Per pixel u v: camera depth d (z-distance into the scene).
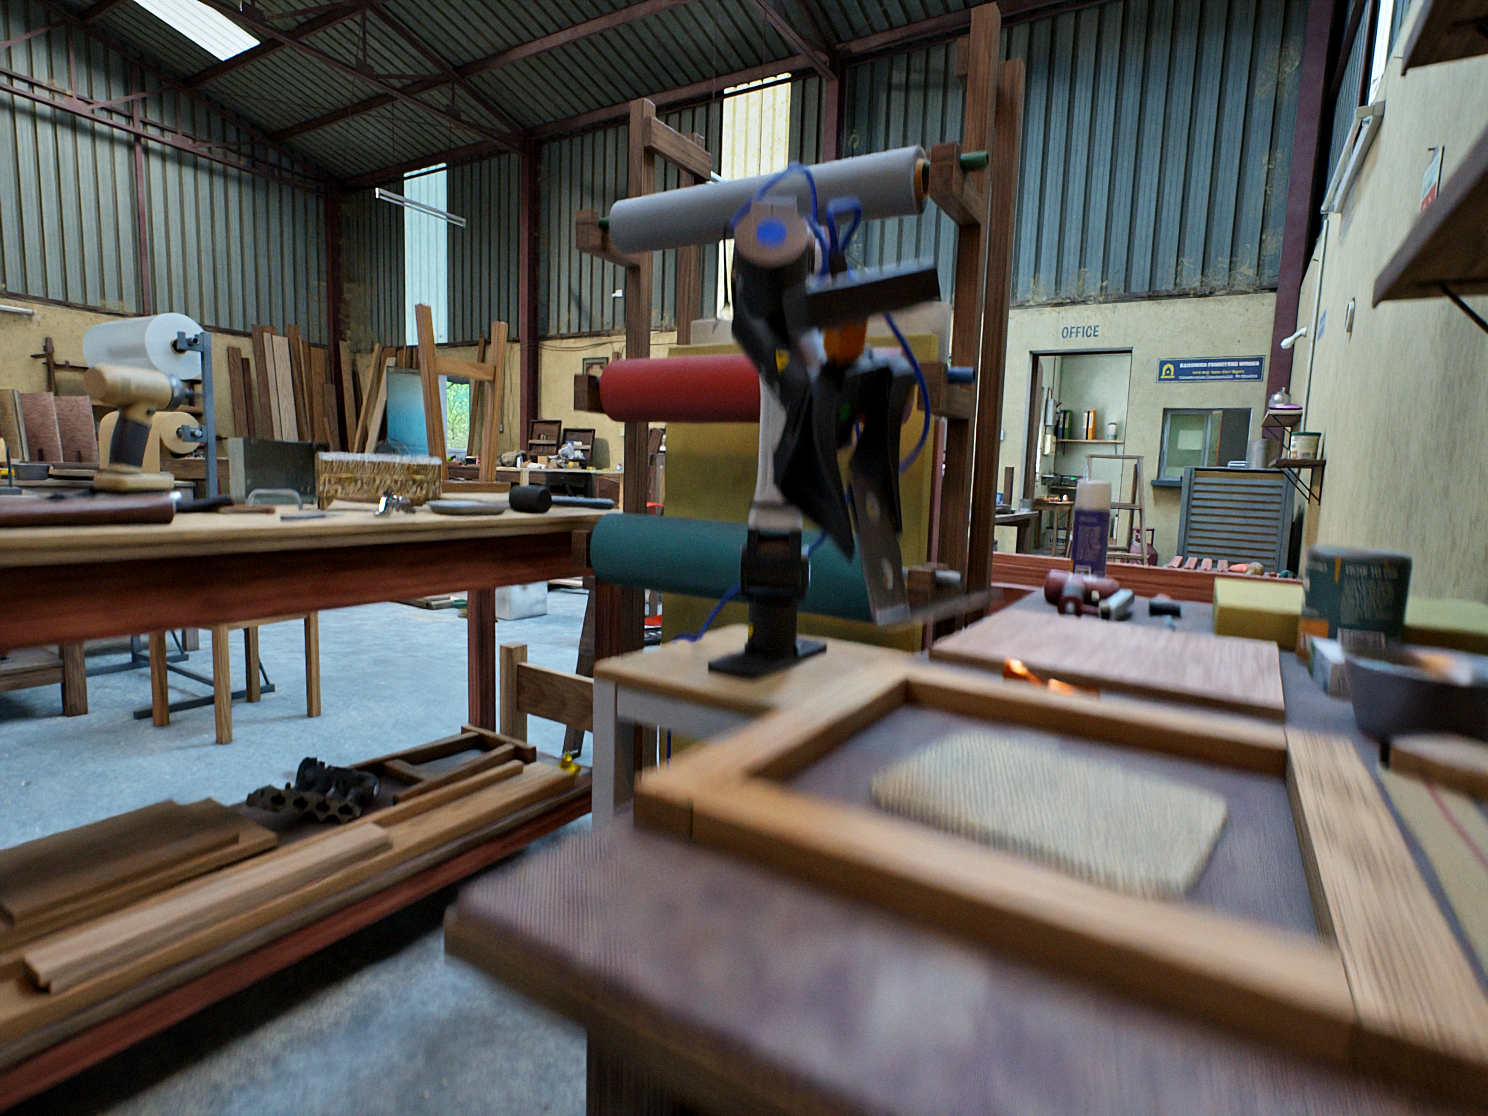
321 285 13.184
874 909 0.392
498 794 1.897
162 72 10.829
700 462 1.886
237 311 12.105
